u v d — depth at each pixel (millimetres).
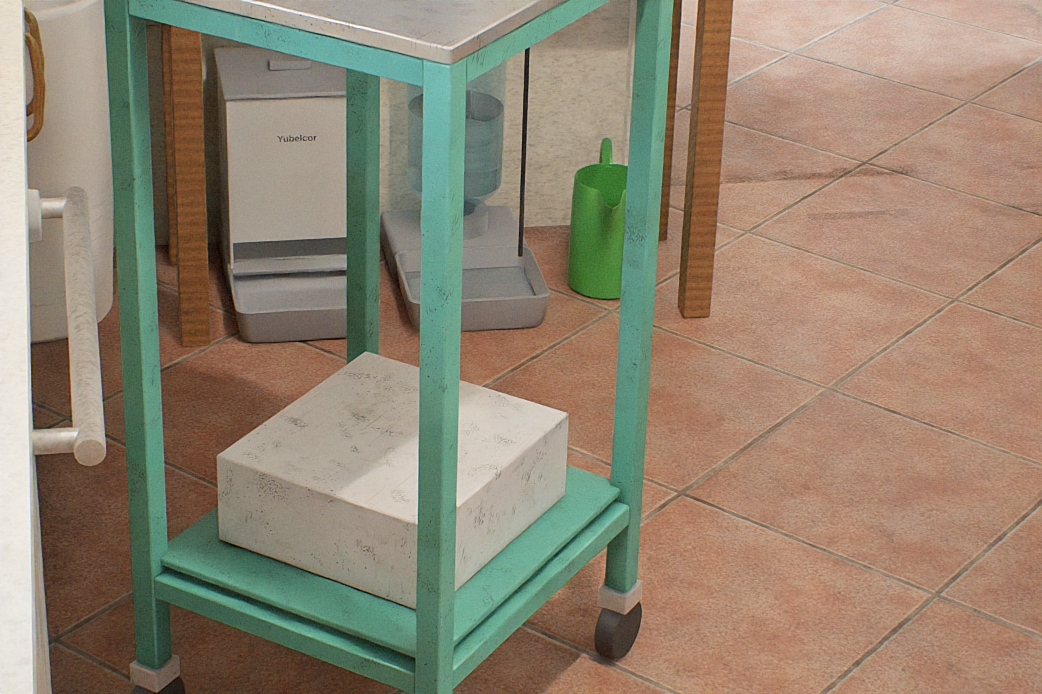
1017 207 3860
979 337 3453
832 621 2800
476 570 2457
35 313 3321
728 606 2821
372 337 2732
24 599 1159
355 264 2686
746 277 3604
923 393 3299
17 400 1331
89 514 2956
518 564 2479
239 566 2459
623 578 2666
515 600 2450
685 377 3318
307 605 2400
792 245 3708
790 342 3421
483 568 2470
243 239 3432
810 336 3439
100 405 1749
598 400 3253
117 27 2201
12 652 1120
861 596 2848
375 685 2661
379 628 2369
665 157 3643
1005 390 3314
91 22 3177
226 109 3341
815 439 3177
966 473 3111
